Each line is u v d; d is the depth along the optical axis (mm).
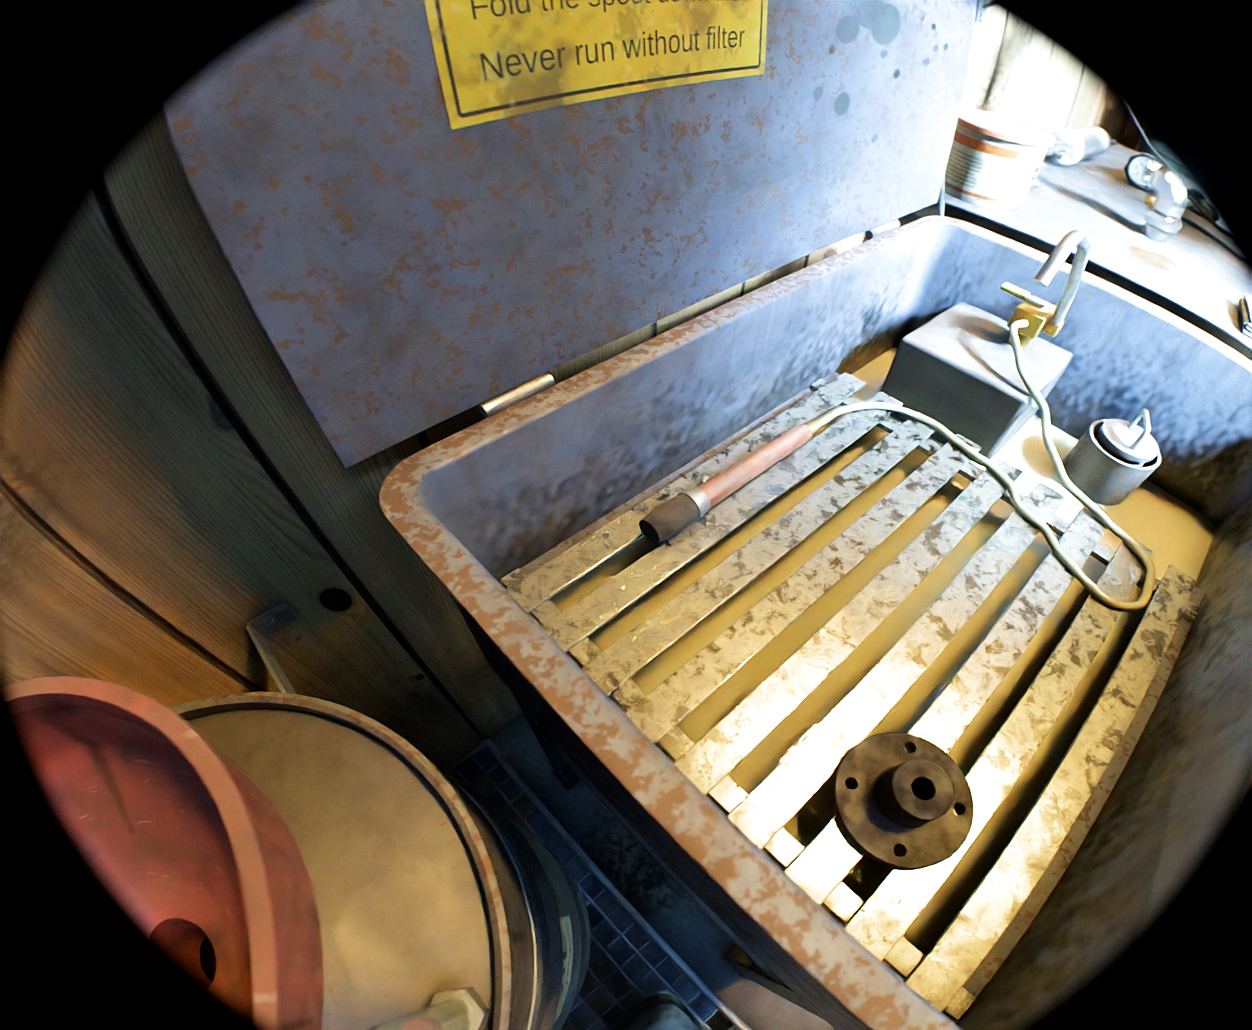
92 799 249
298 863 220
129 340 313
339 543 541
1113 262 625
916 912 340
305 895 210
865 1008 195
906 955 327
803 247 553
